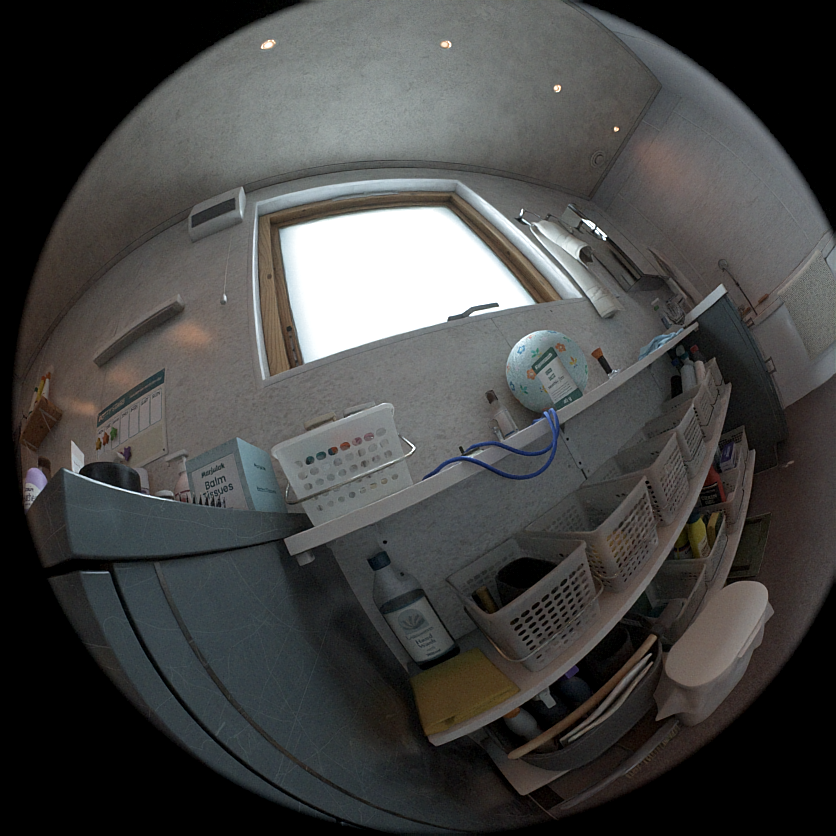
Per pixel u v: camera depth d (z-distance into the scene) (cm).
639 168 114.2
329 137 72.6
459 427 53.3
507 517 48.1
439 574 41.2
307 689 8.5
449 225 108.8
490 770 12.1
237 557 12.1
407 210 108.1
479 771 10.5
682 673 11.3
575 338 73.8
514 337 66.9
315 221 91.9
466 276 94.0
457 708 17.0
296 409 46.8
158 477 32.4
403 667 31.5
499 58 43.4
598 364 72.1
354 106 60.8
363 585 37.6
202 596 6.7
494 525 47.0
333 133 71.4
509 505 49.2
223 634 6.3
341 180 88.9
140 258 48.7
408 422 51.3
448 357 59.4
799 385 43.2
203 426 40.0
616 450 61.1
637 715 11.8
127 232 38.2
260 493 29.8
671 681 11.8
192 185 50.9
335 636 18.7
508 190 121.1
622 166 126.3
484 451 28.1
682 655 14.7
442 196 113.9
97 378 30.4
